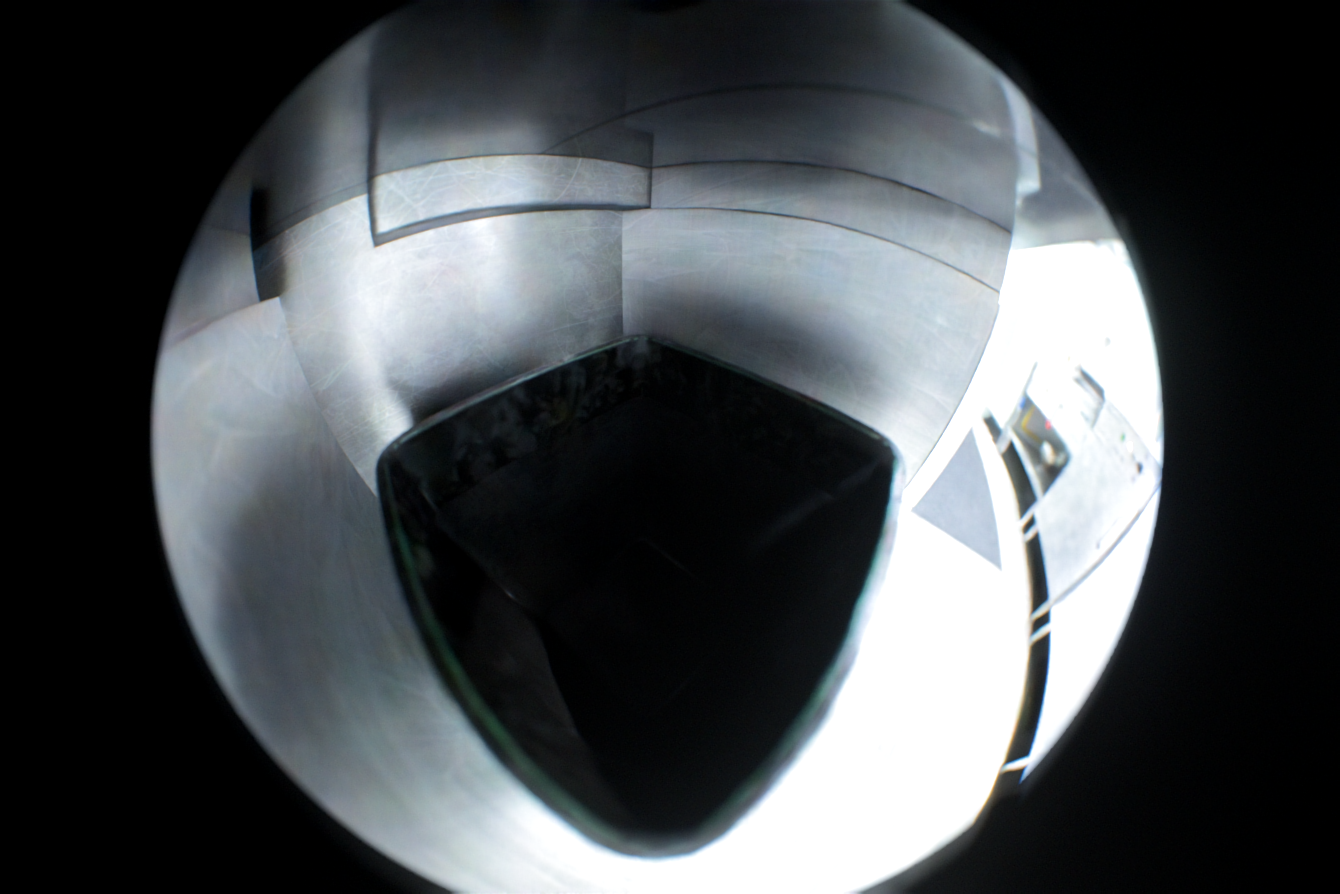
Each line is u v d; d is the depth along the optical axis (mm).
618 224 393
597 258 404
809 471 295
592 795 55
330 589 91
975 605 469
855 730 320
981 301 139
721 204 285
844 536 231
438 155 123
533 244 317
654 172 309
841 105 64
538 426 321
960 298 156
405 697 88
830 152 141
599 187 281
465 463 264
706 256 341
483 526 311
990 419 1453
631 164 287
